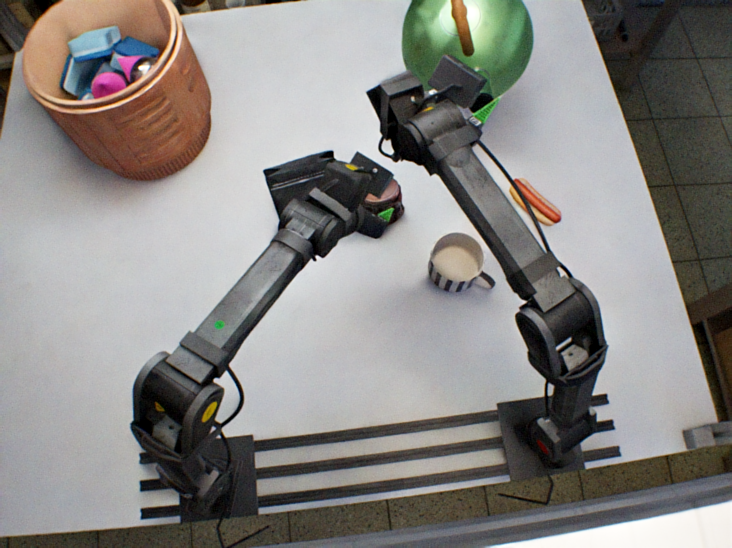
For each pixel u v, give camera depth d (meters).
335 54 1.268
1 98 1.863
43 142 1.188
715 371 1.758
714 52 2.207
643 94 2.124
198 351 0.596
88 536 1.577
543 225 1.126
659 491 0.130
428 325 1.054
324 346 1.039
